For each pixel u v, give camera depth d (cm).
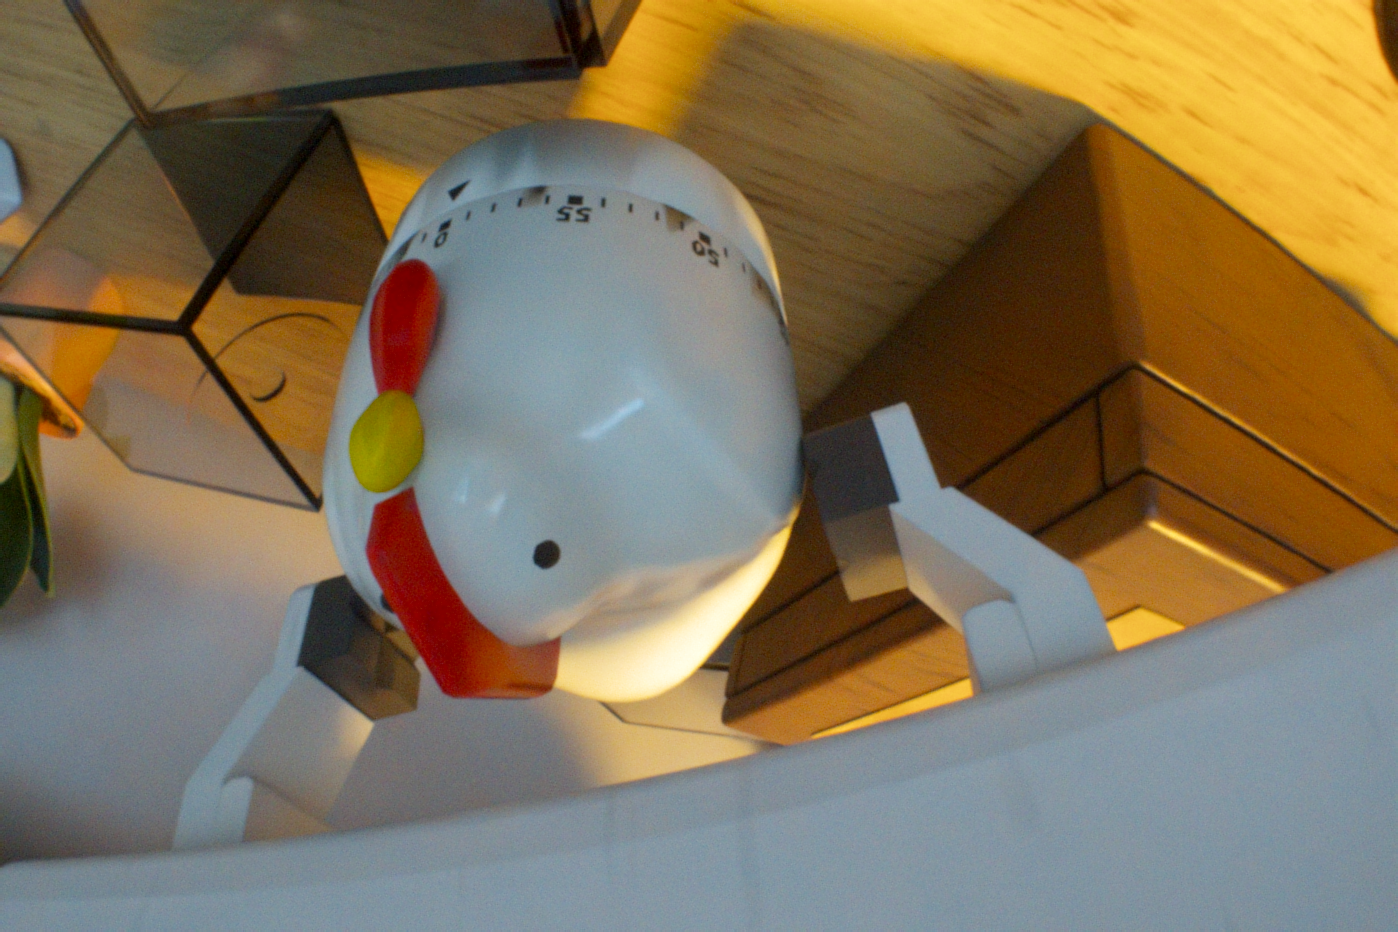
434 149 21.0
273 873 8.1
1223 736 5.9
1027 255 16.4
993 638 8.1
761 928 6.3
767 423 10.3
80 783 30.2
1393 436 15.3
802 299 22.8
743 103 18.0
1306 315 15.7
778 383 11.0
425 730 36.4
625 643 11.2
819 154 18.7
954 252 20.2
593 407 9.2
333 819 33.4
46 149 23.4
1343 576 6.4
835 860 6.5
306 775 11.4
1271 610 6.5
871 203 19.5
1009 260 17.1
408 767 35.5
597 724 39.1
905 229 19.9
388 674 12.1
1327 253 16.8
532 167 11.5
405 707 12.3
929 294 20.6
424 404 8.9
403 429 8.2
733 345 10.3
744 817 7.0
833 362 24.7
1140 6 13.7
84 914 8.4
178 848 9.7
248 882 8.1
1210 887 5.3
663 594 10.5
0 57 20.1
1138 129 15.9
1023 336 15.6
